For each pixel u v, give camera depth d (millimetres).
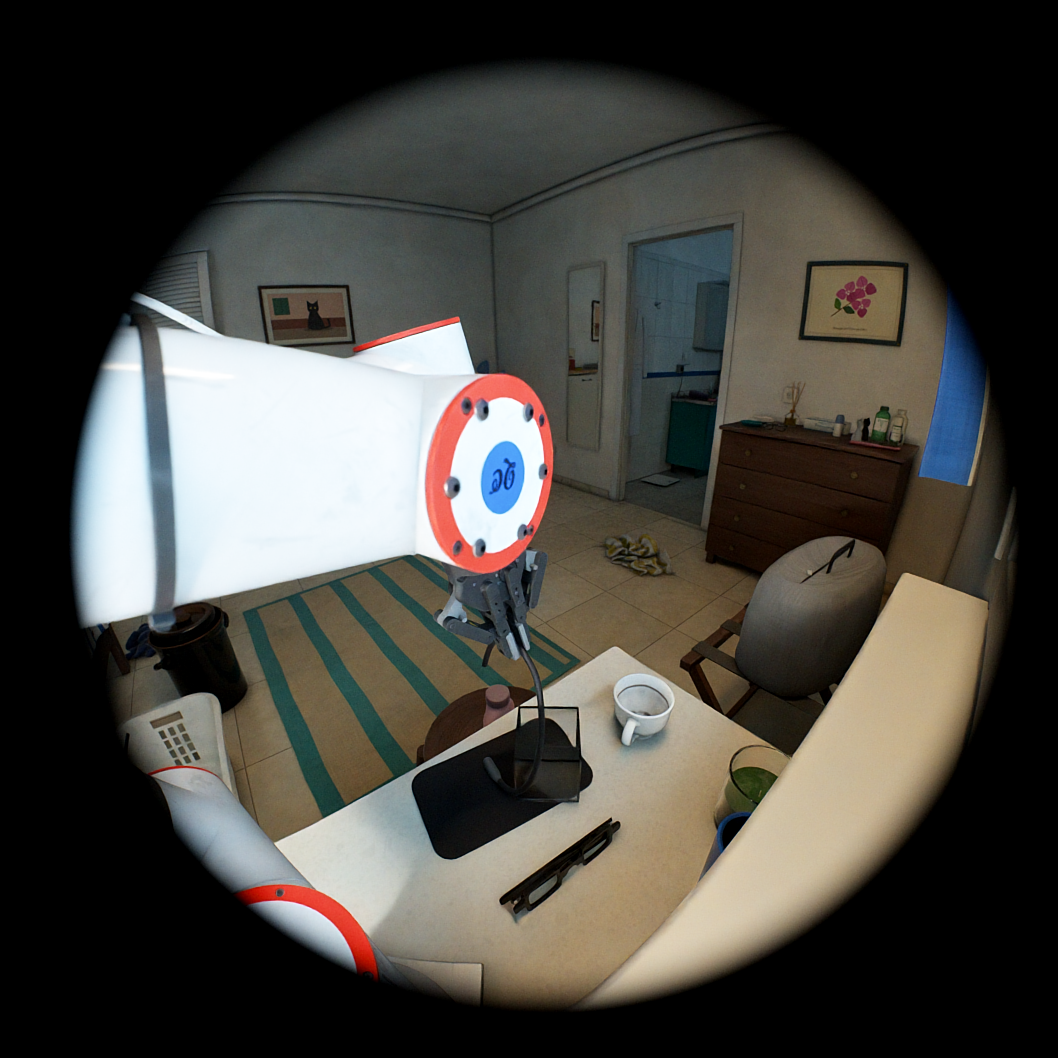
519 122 2128
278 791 1201
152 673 1644
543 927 349
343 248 3228
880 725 285
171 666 1313
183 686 1371
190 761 1258
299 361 112
